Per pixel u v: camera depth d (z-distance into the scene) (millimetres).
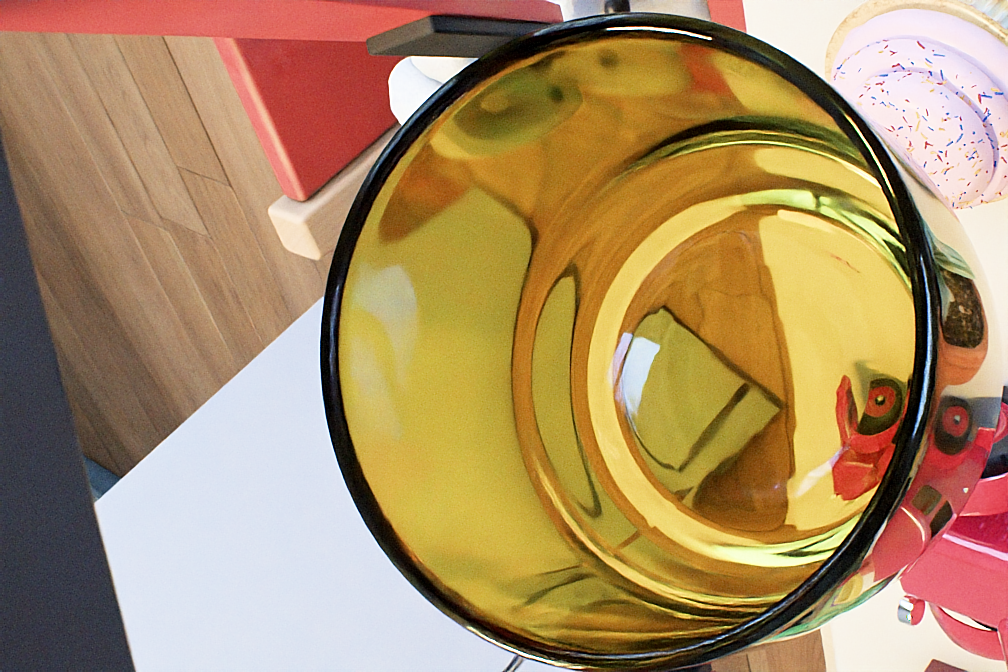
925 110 324
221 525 1352
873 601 586
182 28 134
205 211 2207
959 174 332
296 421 1417
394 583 1348
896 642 595
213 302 2440
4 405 78
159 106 2064
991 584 431
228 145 2000
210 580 1323
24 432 79
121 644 82
